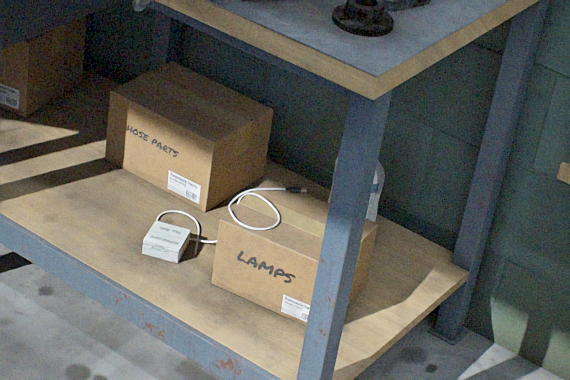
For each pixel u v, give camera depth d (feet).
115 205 9.640
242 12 7.220
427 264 9.564
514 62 8.714
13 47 10.233
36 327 9.362
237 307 8.839
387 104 7.141
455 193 9.669
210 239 9.450
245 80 10.454
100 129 10.497
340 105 9.992
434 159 9.667
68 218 9.421
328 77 7.005
